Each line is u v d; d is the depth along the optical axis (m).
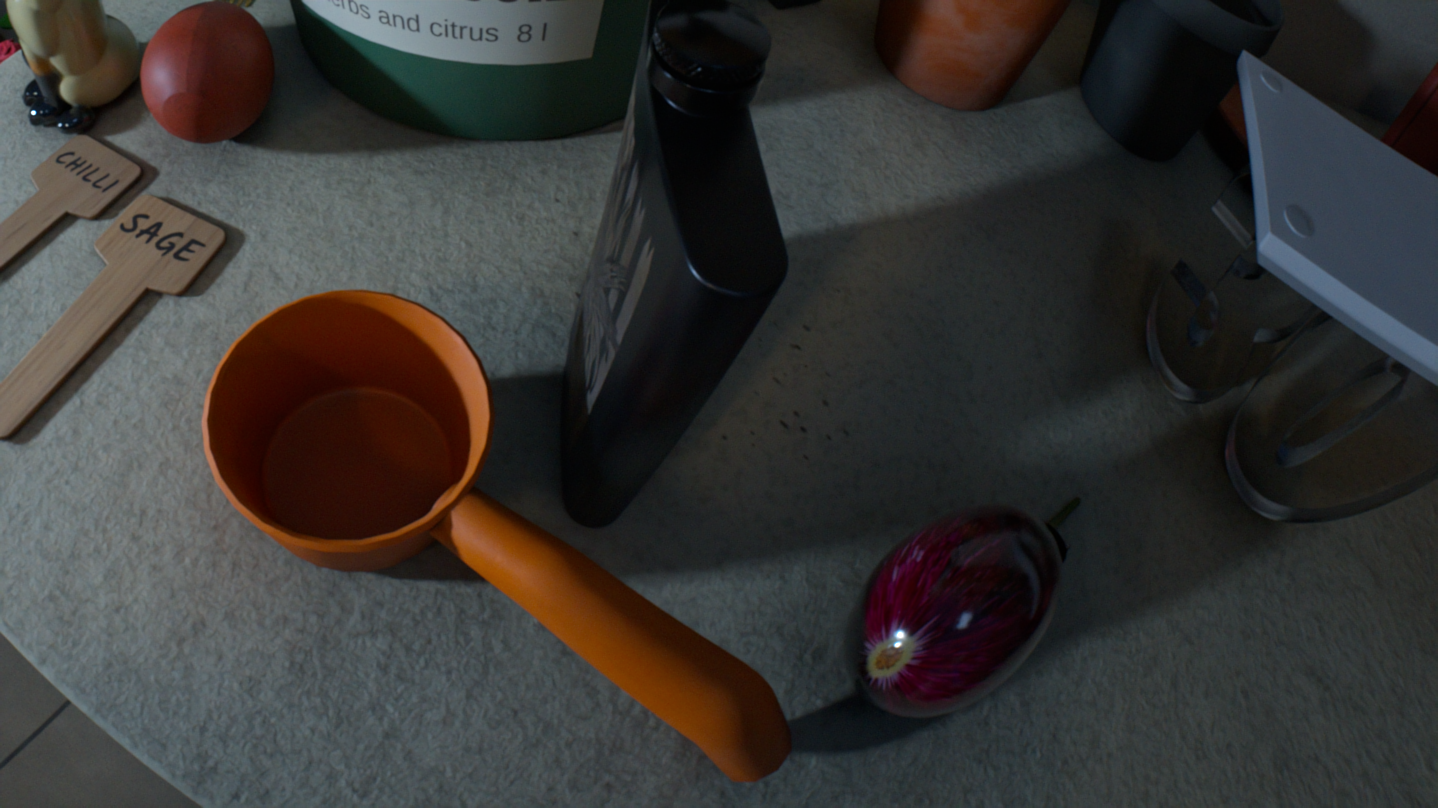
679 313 0.104
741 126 0.122
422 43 0.276
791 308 0.209
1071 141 0.226
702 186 0.112
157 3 0.429
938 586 0.084
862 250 0.220
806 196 0.248
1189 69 0.164
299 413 0.207
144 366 0.231
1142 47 0.191
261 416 0.194
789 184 0.255
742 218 0.105
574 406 0.175
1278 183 0.068
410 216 0.275
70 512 0.185
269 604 0.159
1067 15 0.296
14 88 0.373
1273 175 0.070
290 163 0.308
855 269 0.215
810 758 0.086
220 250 0.272
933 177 0.238
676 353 0.108
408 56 0.285
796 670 0.111
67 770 0.550
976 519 0.094
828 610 0.122
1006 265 0.192
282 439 0.200
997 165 0.231
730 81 0.116
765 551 0.144
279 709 0.133
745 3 0.358
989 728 0.064
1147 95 0.191
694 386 0.110
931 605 0.081
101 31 0.330
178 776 0.116
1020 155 0.231
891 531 0.134
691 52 0.118
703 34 0.121
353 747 0.122
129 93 0.360
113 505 0.188
